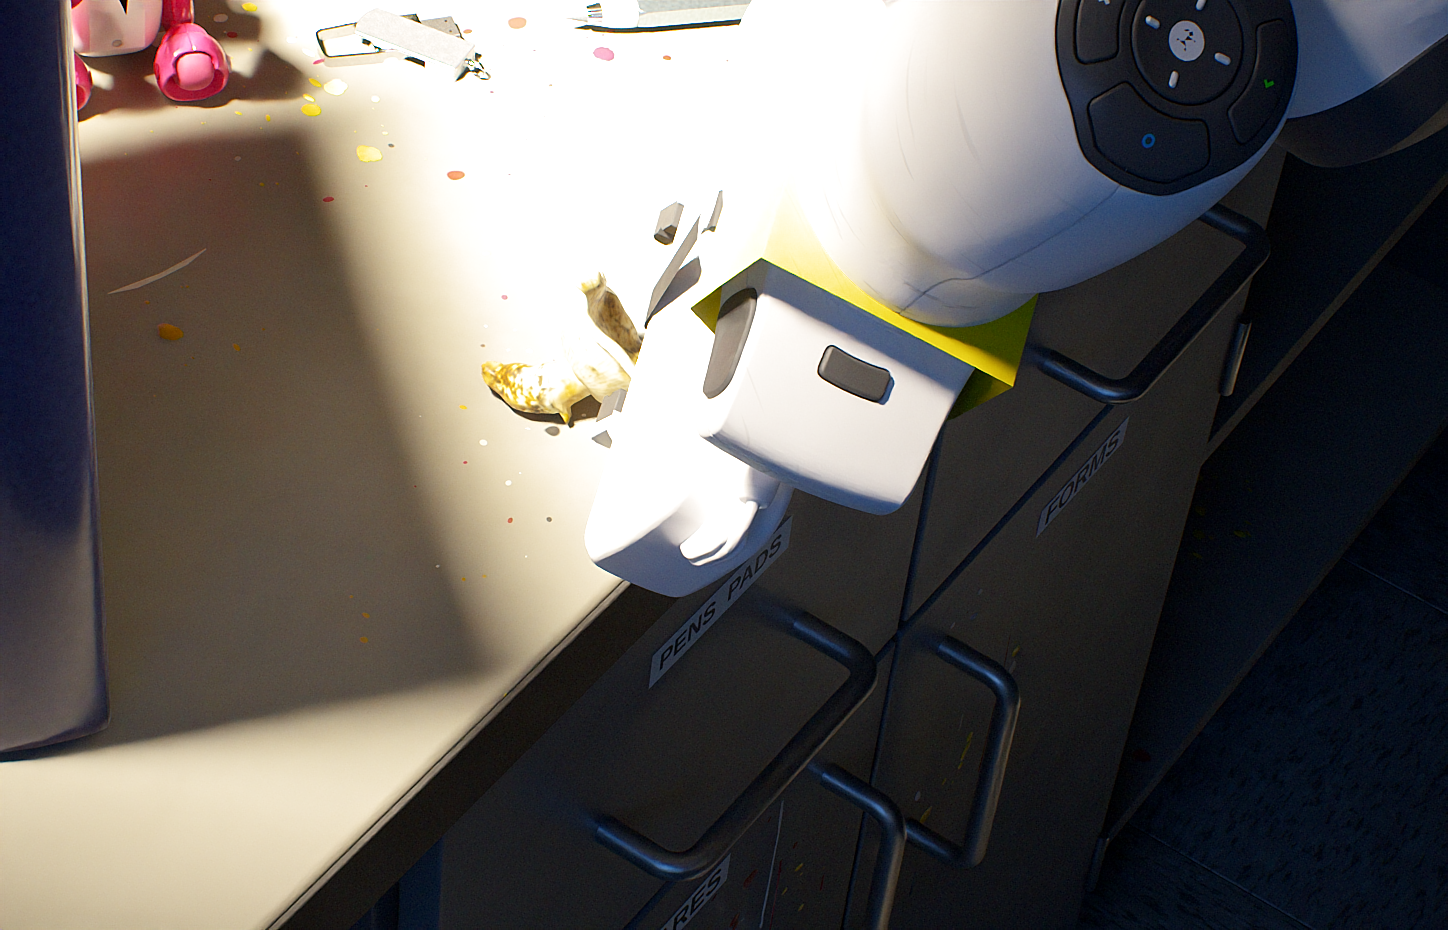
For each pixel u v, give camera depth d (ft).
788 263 3.104
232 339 3.953
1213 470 7.695
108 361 3.911
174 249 4.048
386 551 3.748
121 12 4.155
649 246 4.124
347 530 3.765
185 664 3.614
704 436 3.182
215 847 3.453
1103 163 2.819
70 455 3.229
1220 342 5.588
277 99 4.249
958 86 2.881
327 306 4.004
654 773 4.260
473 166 4.196
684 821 4.447
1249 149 2.854
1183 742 7.148
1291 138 3.214
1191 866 7.410
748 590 4.231
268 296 4.007
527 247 4.104
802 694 4.611
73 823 3.458
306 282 4.029
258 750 3.543
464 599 3.710
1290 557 7.530
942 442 4.604
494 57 4.342
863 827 5.186
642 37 4.395
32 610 3.351
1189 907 7.333
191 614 3.662
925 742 5.238
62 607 3.366
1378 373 7.961
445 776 3.571
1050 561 5.348
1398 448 7.796
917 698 5.086
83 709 3.490
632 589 3.767
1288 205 6.722
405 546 3.756
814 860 5.035
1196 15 2.828
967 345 3.170
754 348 3.150
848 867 5.207
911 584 4.803
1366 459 7.762
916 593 4.830
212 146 4.179
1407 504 8.226
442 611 3.696
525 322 4.015
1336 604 7.980
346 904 3.511
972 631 5.164
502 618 3.696
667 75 4.347
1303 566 7.515
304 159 4.177
